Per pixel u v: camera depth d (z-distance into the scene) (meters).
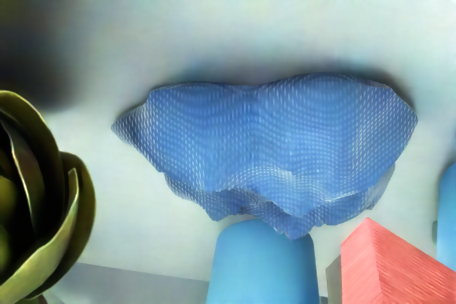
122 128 0.417
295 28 0.375
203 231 0.522
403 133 0.410
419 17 0.370
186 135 0.398
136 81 0.403
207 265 0.559
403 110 0.410
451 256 0.426
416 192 0.486
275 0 0.361
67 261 0.405
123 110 0.422
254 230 0.498
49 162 0.414
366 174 0.402
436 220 0.511
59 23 0.371
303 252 0.500
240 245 0.495
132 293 0.707
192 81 0.404
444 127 0.436
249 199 0.422
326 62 0.394
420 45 0.385
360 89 0.396
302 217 0.438
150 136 0.405
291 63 0.394
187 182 0.434
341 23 0.373
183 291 0.722
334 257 0.551
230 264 0.490
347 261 0.053
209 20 0.370
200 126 0.396
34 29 0.373
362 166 0.400
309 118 0.392
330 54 0.389
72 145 0.446
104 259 0.553
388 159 0.407
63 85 0.406
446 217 0.443
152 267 0.562
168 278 0.723
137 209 0.500
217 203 0.428
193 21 0.371
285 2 0.362
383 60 0.393
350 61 0.393
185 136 0.398
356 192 0.402
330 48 0.386
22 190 0.423
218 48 0.385
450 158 0.459
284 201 0.406
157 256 0.549
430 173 0.470
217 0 0.360
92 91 0.409
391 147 0.407
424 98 0.416
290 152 0.395
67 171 0.424
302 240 0.504
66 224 0.366
